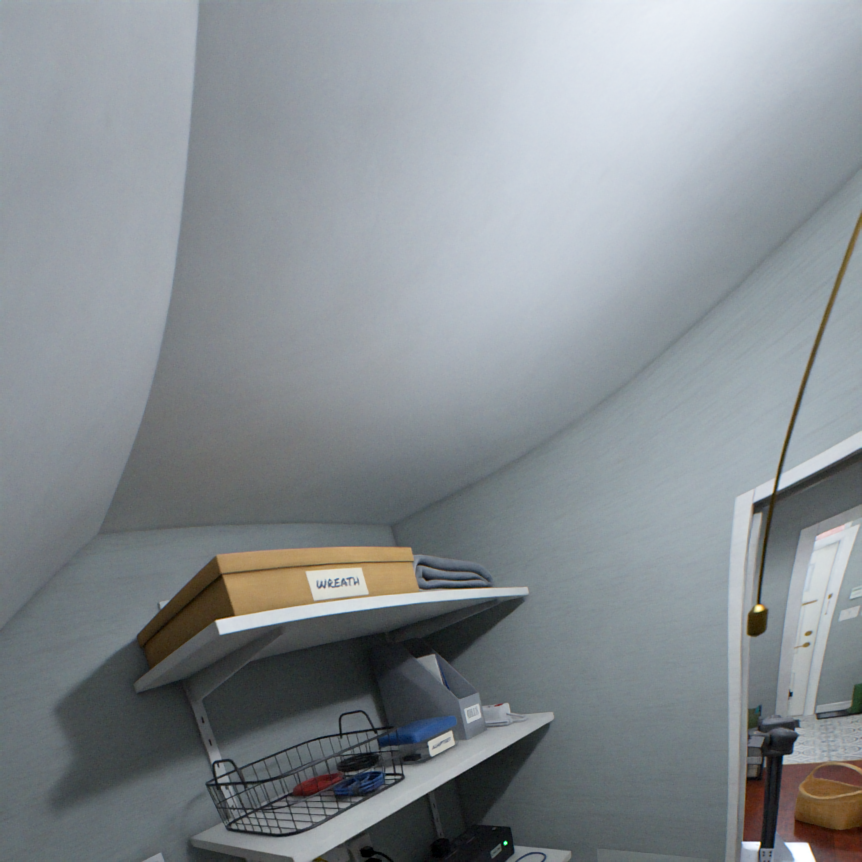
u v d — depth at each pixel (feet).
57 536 1.885
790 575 11.577
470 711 3.537
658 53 1.317
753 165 1.702
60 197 0.880
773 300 2.118
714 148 1.582
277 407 1.835
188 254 1.231
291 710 3.575
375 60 1.093
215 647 2.067
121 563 2.582
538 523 3.152
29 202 0.839
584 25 1.206
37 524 1.595
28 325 0.951
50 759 2.470
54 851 2.534
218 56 1.020
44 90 0.793
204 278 1.284
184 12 0.956
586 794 3.955
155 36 0.920
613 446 2.607
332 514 3.405
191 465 2.085
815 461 2.155
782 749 5.651
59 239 0.914
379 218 1.299
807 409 2.130
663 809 3.456
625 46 1.272
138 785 2.855
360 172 1.211
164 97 0.984
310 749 3.729
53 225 0.891
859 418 2.065
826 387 2.090
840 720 15.645
